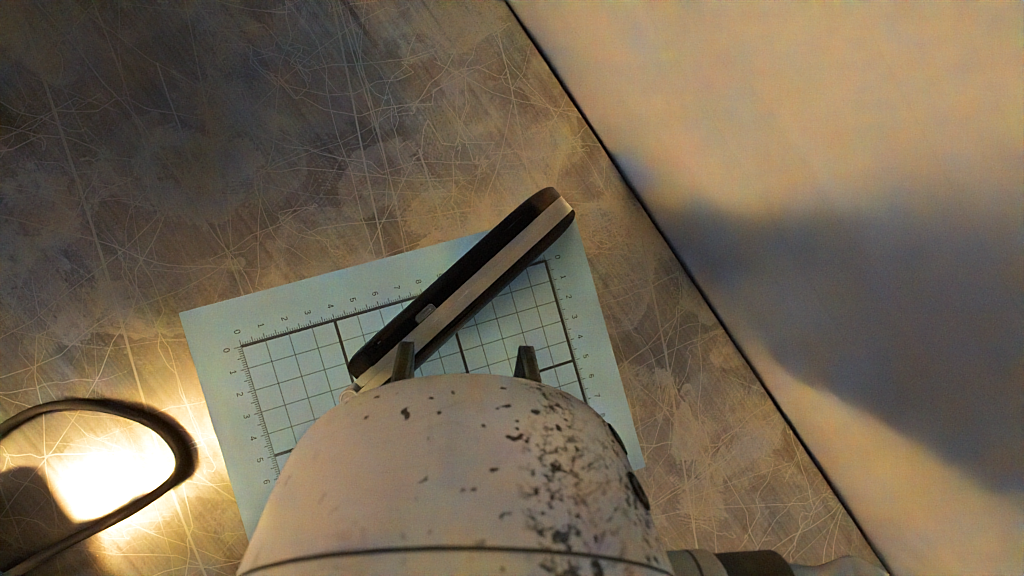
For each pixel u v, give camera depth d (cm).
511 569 5.1
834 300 13.4
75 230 16.8
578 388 19.1
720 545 20.2
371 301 17.9
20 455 16.5
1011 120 7.2
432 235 18.6
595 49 16.0
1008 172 7.7
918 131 8.5
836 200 11.1
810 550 20.9
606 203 19.7
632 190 20.4
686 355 20.1
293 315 17.5
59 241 16.7
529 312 18.8
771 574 7.6
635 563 5.8
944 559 16.9
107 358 16.9
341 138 18.2
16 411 16.5
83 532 15.5
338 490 6.0
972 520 14.2
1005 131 7.4
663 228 20.0
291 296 17.5
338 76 18.2
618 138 18.5
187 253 17.3
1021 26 6.5
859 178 10.2
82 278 16.8
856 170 10.1
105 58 17.0
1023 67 6.8
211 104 17.5
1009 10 6.5
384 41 18.4
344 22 18.2
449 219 18.7
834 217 11.5
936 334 11.0
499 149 19.1
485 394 7.6
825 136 10.3
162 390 17.1
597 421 8.4
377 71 18.4
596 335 19.2
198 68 17.4
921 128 8.4
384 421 7.0
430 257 18.3
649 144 16.8
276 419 17.4
